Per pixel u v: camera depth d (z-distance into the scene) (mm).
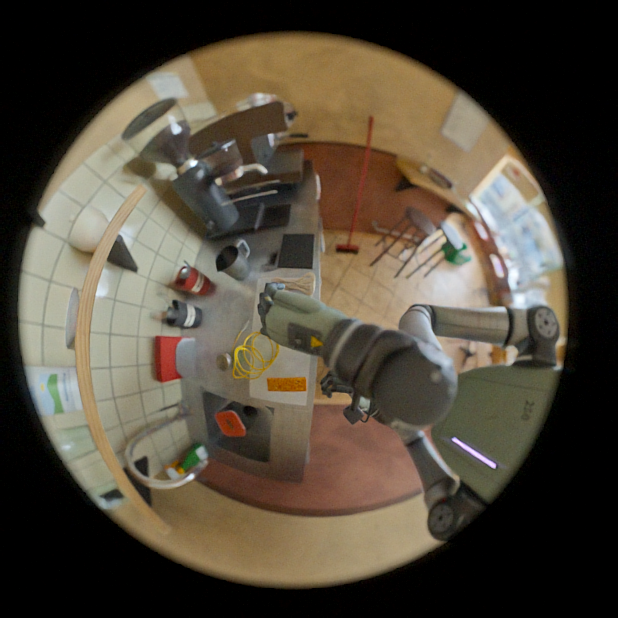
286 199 501
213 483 184
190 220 410
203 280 415
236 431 336
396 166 432
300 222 460
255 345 393
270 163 459
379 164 490
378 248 1330
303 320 136
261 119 160
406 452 293
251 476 275
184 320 351
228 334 411
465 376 132
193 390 389
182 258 422
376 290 1247
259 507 132
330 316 126
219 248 490
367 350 89
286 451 308
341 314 127
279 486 242
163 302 354
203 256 497
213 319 429
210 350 409
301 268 420
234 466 301
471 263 1038
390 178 566
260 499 168
